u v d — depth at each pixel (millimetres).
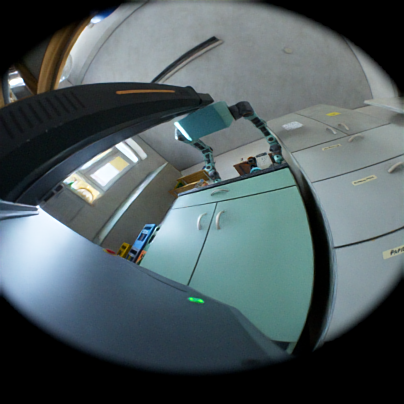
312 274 162
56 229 154
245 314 158
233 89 1380
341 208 228
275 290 185
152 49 898
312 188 372
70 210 1178
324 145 431
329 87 718
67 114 73
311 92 949
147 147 2706
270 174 564
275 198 443
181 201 901
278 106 1375
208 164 1082
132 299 60
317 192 329
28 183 63
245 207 509
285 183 462
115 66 1169
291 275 197
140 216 1507
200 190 862
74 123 84
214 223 542
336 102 845
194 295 125
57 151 81
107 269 117
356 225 161
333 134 420
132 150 2630
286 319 92
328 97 862
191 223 636
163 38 696
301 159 490
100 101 104
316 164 406
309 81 816
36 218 113
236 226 458
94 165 1876
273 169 564
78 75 1119
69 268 58
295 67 726
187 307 73
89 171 1798
